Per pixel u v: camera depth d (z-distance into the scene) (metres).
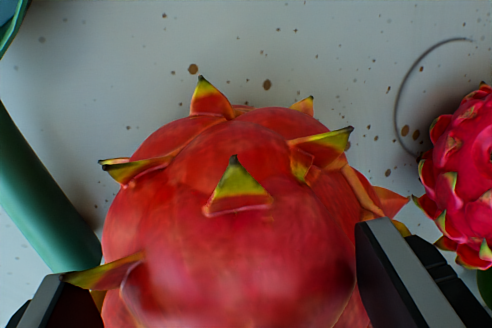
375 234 0.077
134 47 0.158
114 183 0.183
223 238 0.087
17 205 0.137
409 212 0.239
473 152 0.166
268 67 0.175
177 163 0.105
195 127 0.121
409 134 0.211
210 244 0.087
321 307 0.085
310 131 0.118
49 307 0.073
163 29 0.157
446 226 0.177
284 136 0.113
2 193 0.131
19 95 0.154
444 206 0.175
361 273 0.086
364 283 0.085
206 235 0.088
